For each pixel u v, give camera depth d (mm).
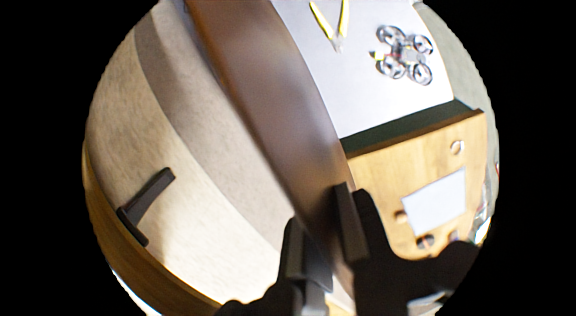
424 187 429
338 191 64
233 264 306
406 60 250
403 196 473
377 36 259
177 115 294
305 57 332
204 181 317
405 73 282
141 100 225
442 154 359
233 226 342
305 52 325
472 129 276
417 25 201
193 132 321
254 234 383
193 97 338
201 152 327
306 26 290
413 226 525
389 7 203
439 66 235
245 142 452
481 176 317
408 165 414
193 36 349
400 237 579
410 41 229
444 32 532
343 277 53
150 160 230
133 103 208
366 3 218
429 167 394
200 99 354
